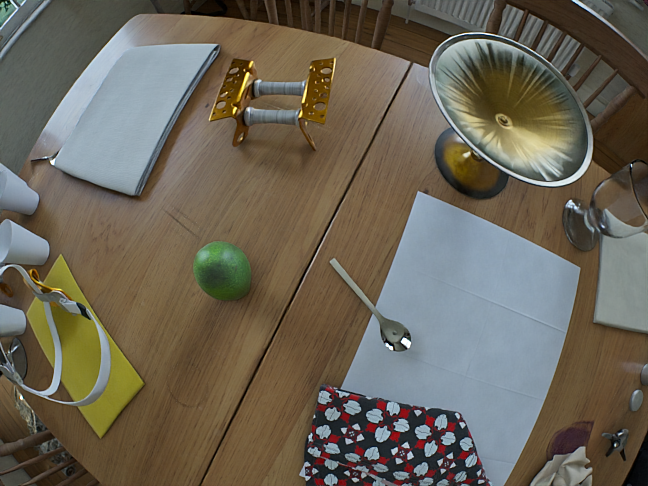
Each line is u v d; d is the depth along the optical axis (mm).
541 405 335
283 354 376
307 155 431
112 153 439
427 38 1395
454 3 1127
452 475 299
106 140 448
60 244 429
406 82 453
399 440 311
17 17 602
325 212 412
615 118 1041
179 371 376
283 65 473
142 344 386
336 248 401
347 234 404
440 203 406
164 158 447
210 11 1553
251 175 430
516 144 287
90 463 343
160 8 1055
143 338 388
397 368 364
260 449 349
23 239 355
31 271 326
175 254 411
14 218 454
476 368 357
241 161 436
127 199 436
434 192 410
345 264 396
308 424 355
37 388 373
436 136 429
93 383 371
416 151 425
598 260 374
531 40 1073
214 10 1552
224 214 419
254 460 346
